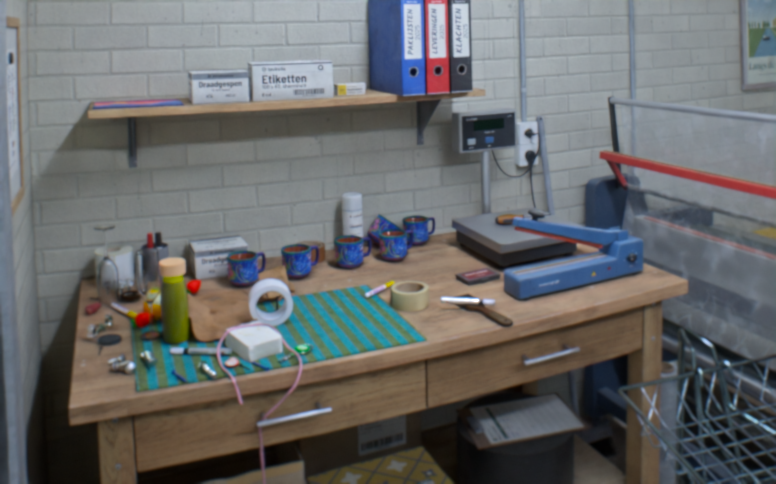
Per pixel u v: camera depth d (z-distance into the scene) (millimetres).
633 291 1854
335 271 2106
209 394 1390
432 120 2496
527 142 2595
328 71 2134
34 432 1713
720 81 3059
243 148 2232
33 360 1785
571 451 1958
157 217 2116
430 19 2180
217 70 2088
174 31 2165
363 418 1572
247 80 2033
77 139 2036
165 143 2138
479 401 2174
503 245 2047
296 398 1513
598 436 2387
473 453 1930
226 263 2061
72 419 1283
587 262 1935
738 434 2492
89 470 1988
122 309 1751
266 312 1774
